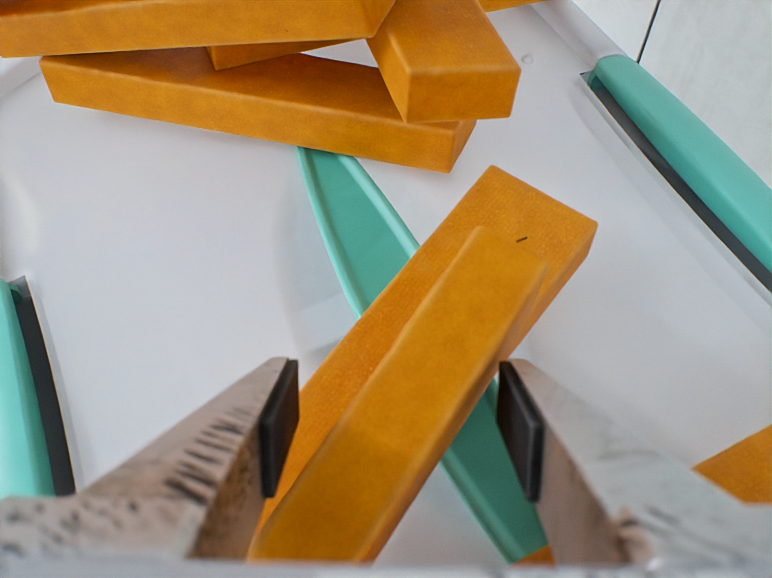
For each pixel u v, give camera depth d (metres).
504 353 0.142
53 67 0.219
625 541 0.065
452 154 0.202
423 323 0.122
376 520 0.107
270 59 0.221
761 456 0.140
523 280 0.125
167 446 0.090
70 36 0.207
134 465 0.084
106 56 0.222
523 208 0.176
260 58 0.219
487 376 0.134
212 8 0.179
